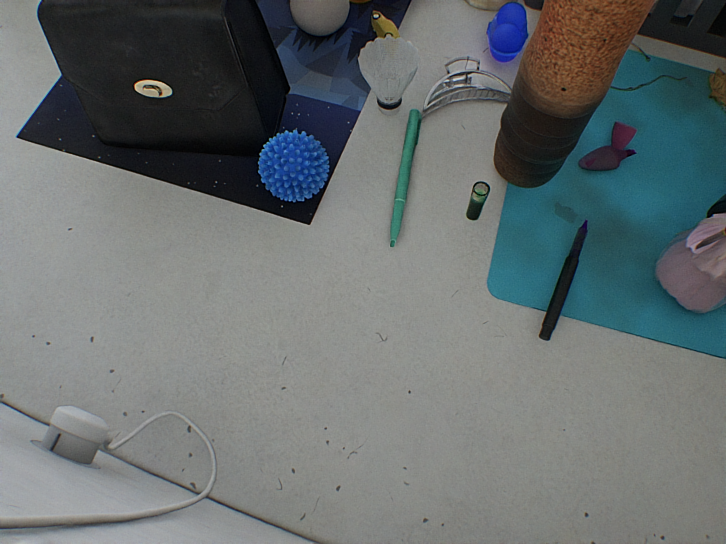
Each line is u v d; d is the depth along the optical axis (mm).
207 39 407
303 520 407
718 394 439
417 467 422
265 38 495
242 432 436
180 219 523
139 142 536
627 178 530
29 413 446
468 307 479
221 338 471
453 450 427
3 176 552
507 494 412
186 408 445
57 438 320
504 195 527
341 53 609
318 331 472
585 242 500
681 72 591
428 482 417
